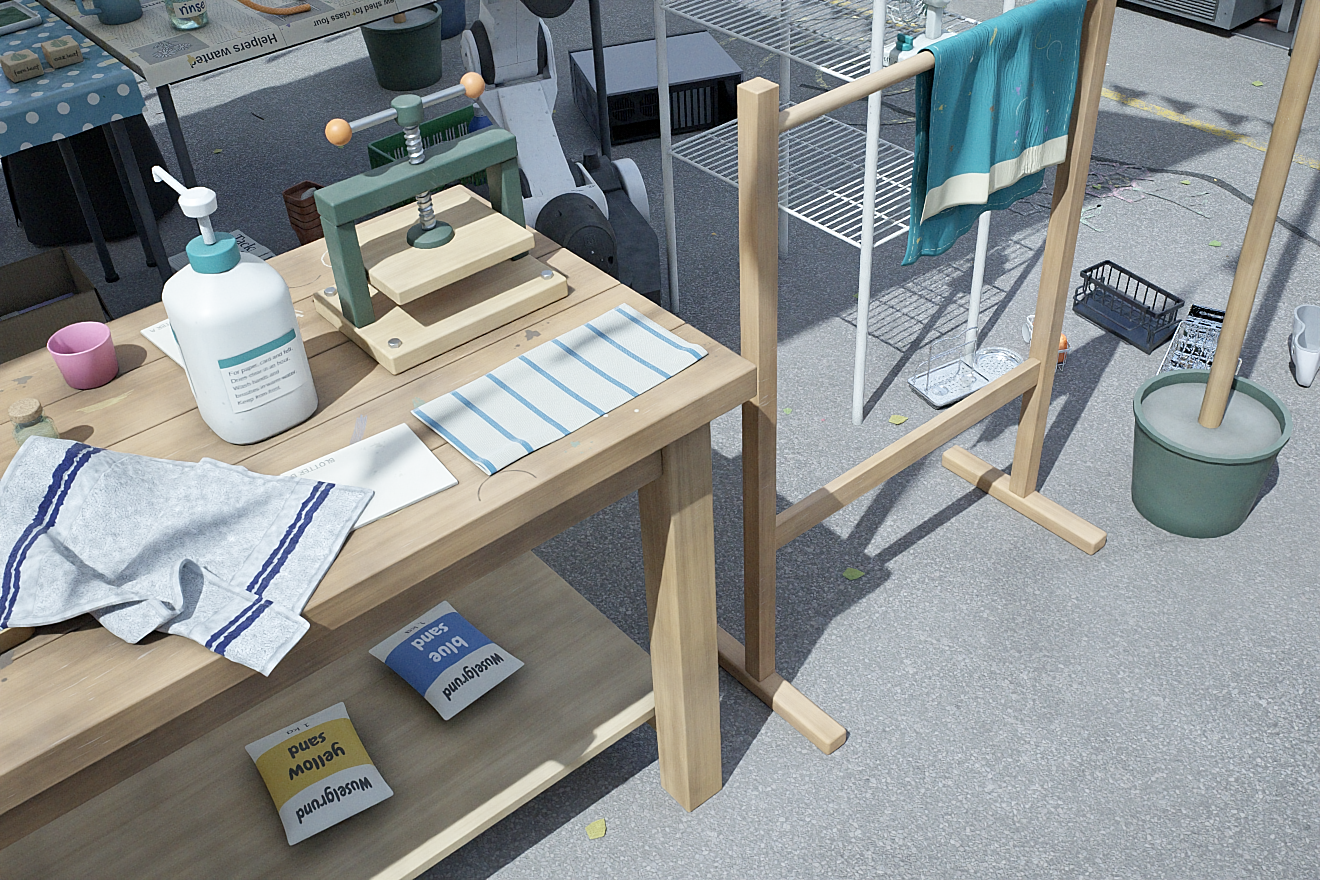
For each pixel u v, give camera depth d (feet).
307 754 6.040
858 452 8.780
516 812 6.650
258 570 4.282
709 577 5.739
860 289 8.354
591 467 4.725
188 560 4.211
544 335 5.318
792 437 8.940
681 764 6.392
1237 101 12.716
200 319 4.491
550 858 6.429
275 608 4.115
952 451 8.560
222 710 4.315
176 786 6.150
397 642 6.620
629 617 7.684
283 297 4.637
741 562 8.002
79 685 3.944
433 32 13.643
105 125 10.406
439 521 4.452
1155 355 9.486
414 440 4.785
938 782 6.670
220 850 5.860
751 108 5.080
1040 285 7.299
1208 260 10.465
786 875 6.292
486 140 5.261
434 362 5.204
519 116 9.834
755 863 6.352
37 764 3.760
